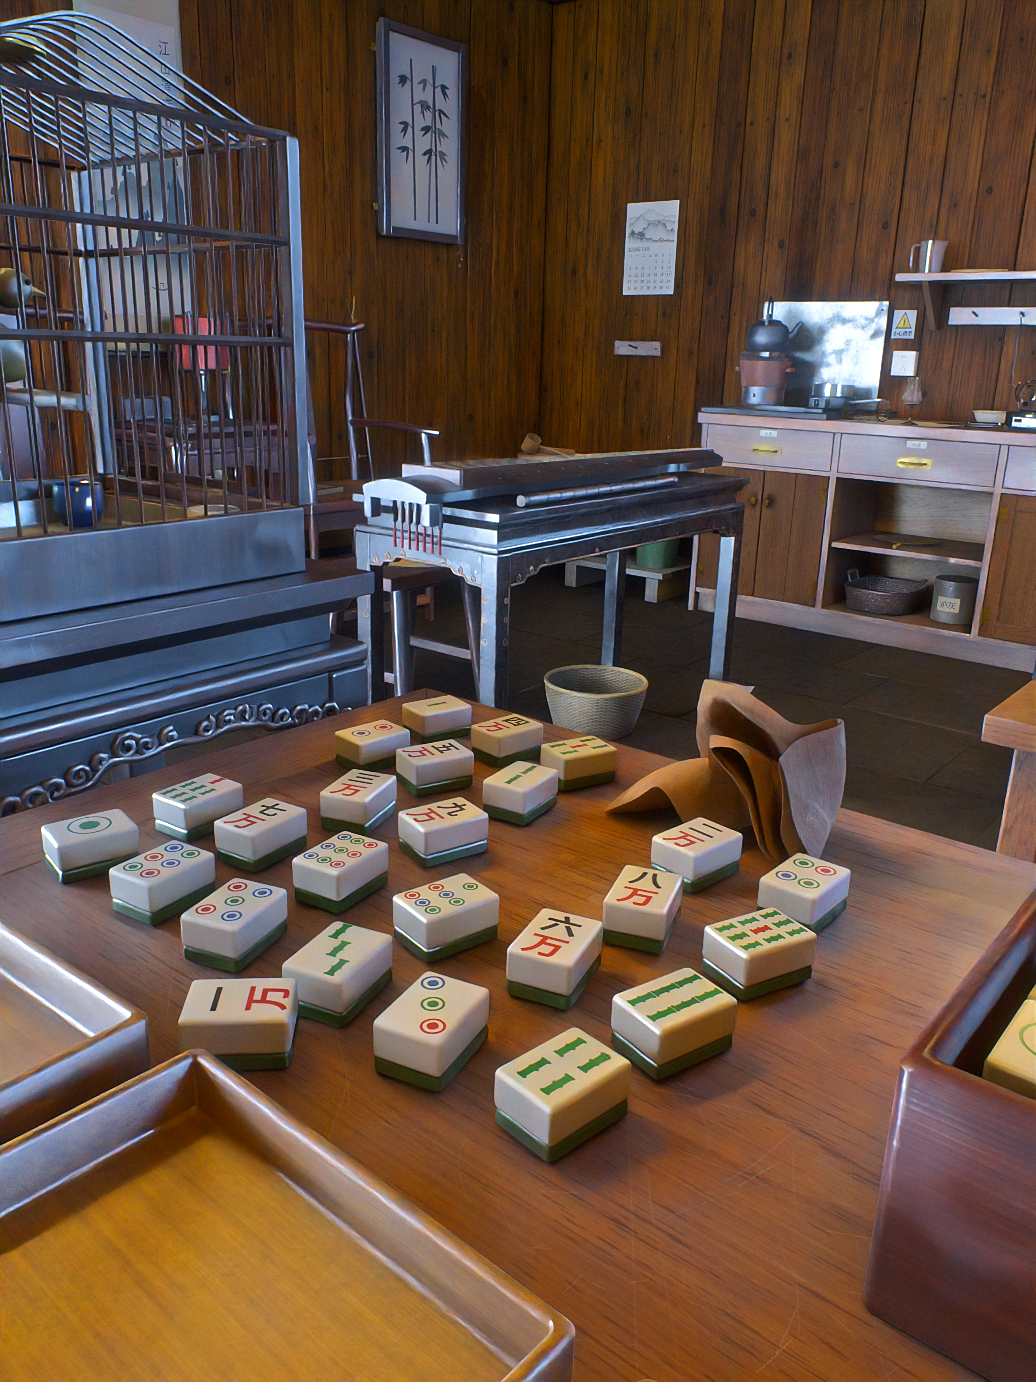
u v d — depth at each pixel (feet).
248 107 12.066
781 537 13.375
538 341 16.764
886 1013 1.311
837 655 12.440
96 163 2.581
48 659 1.901
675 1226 0.981
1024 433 11.317
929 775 8.913
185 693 2.148
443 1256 0.857
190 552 2.192
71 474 2.797
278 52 12.210
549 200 16.176
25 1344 0.829
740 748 1.659
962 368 13.029
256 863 1.600
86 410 1.972
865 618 12.920
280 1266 0.905
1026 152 12.107
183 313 2.513
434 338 15.033
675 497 8.652
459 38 14.227
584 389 16.519
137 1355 0.822
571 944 1.312
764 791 1.679
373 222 13.769
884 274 13.362
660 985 1.232
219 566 2.254
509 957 1.301
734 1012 1.211
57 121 1.825
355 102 13.161
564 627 13.334
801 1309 0.900
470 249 15.202
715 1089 1.166
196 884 1.500
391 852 1.691
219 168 11.953
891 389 13.613
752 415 13.219
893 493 13.737
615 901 1.420
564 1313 0.889
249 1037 1.155
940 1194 0.827
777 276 14.226
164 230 2.011
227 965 1.346
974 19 12.142
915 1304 0.863
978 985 0.924
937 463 11.999
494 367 16.115
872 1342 0.871
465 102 14.323
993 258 12.553
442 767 1.899
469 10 14.257
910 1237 0.852
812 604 13.310
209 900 1.391
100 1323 0.848
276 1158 1.004
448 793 1.921
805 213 13.809
